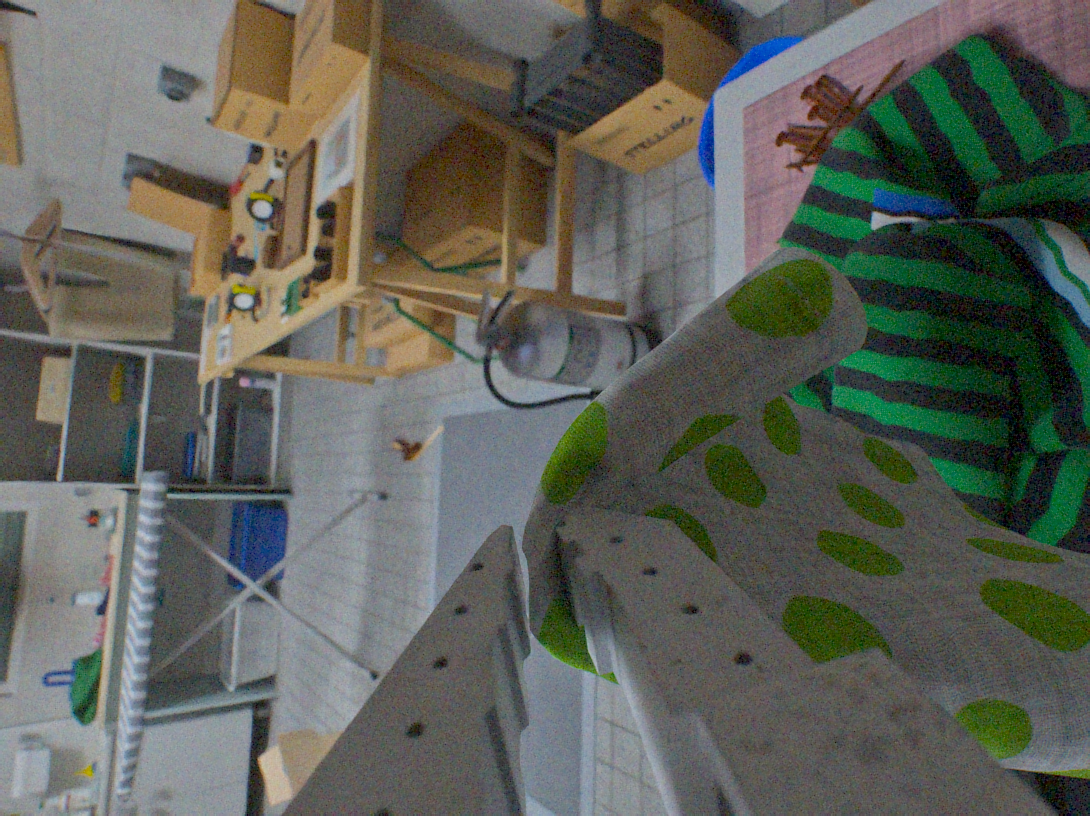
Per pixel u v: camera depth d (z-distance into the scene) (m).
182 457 4.145
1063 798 0.258
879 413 0.297
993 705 0.119
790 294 0.114
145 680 2.296
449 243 2.075
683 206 1.618
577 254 1.946
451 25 1.616
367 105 1.336
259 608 4.201
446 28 1.628
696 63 1.405
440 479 2.502
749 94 0.420
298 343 4.254
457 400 2.458
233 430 4.337
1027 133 0.289
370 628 2.908
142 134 2.173
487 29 1.627
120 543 3.427
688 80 1.384
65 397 3.544
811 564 0.134
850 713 0.050
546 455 1.972
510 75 1.671
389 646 2.735
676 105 1.427
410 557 2.654
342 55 1.348
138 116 2.064
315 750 2.905
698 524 0.134
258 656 3.887
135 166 2.307
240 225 2.308
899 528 0.165
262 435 4.148
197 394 4.132
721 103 0.439
